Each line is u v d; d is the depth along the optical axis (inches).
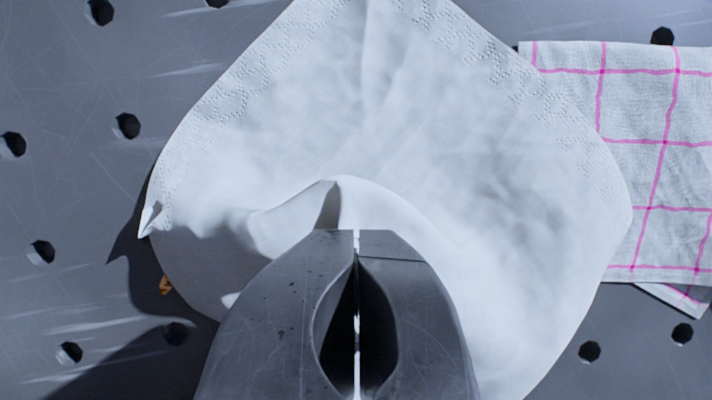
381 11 8.29
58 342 8.73
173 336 9.20
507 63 8.44
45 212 8.39
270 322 4.60
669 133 8.41
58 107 8.17
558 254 8.18
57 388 8.84
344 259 5.71
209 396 3.90
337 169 8.62
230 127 8.38
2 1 7.88
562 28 8.61
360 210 7.13
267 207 8.13
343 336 6.01
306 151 8.54
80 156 8.30
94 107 8.21
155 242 8.23
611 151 8.52
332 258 5.73
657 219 8.92
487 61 8.47
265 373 4.09
